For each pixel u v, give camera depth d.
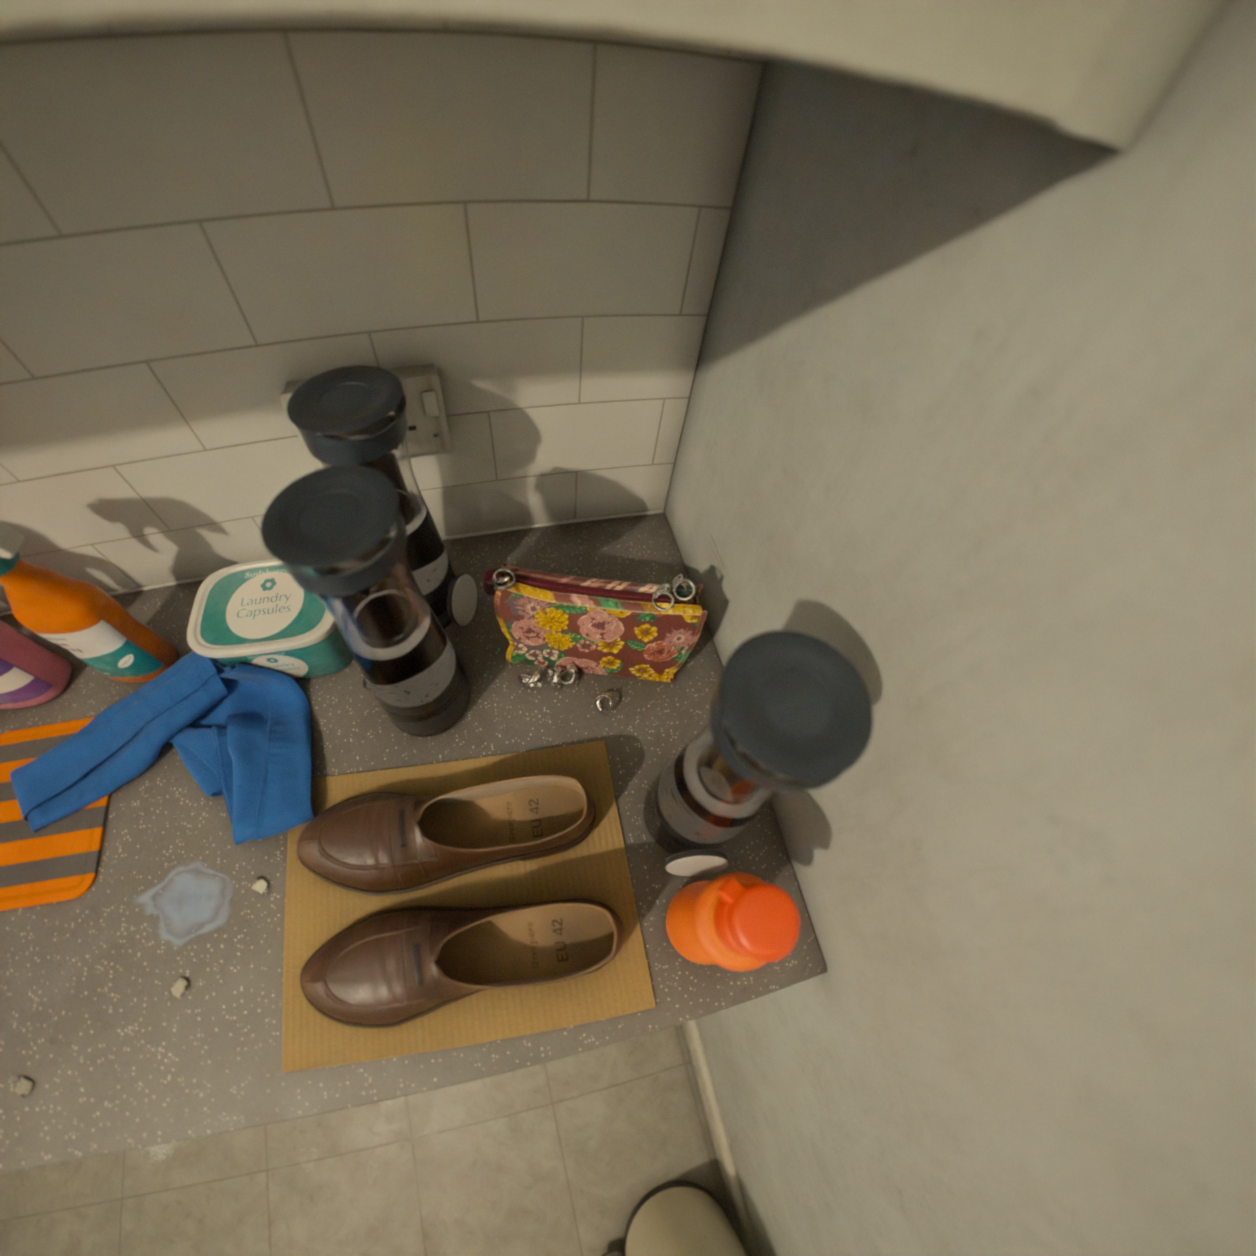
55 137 0.247
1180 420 0.150
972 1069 0.289
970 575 0.255
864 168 0.256
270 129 0.279
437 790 0.513
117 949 0.402
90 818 0.449
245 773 0.472
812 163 0.295
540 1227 0.936
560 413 0.550
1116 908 0.196
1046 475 0.203
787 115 0.304
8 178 0.254
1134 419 0.164
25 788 0.436
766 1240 0.804
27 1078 0.343
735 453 0.494
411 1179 0.953
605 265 0.419
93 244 0.298
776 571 0.461
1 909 0.397
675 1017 0.437
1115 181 0.149
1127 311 0.157
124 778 0.464
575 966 0.423
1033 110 0.126
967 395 0.233
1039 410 0.199
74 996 0.378
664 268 0.433
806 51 0.108
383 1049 0.395
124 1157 0.890
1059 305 0.180
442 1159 0.979
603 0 0.093
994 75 0.117
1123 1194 0.194
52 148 0.250
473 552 0.666
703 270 0.442
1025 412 0.206
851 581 0.357
